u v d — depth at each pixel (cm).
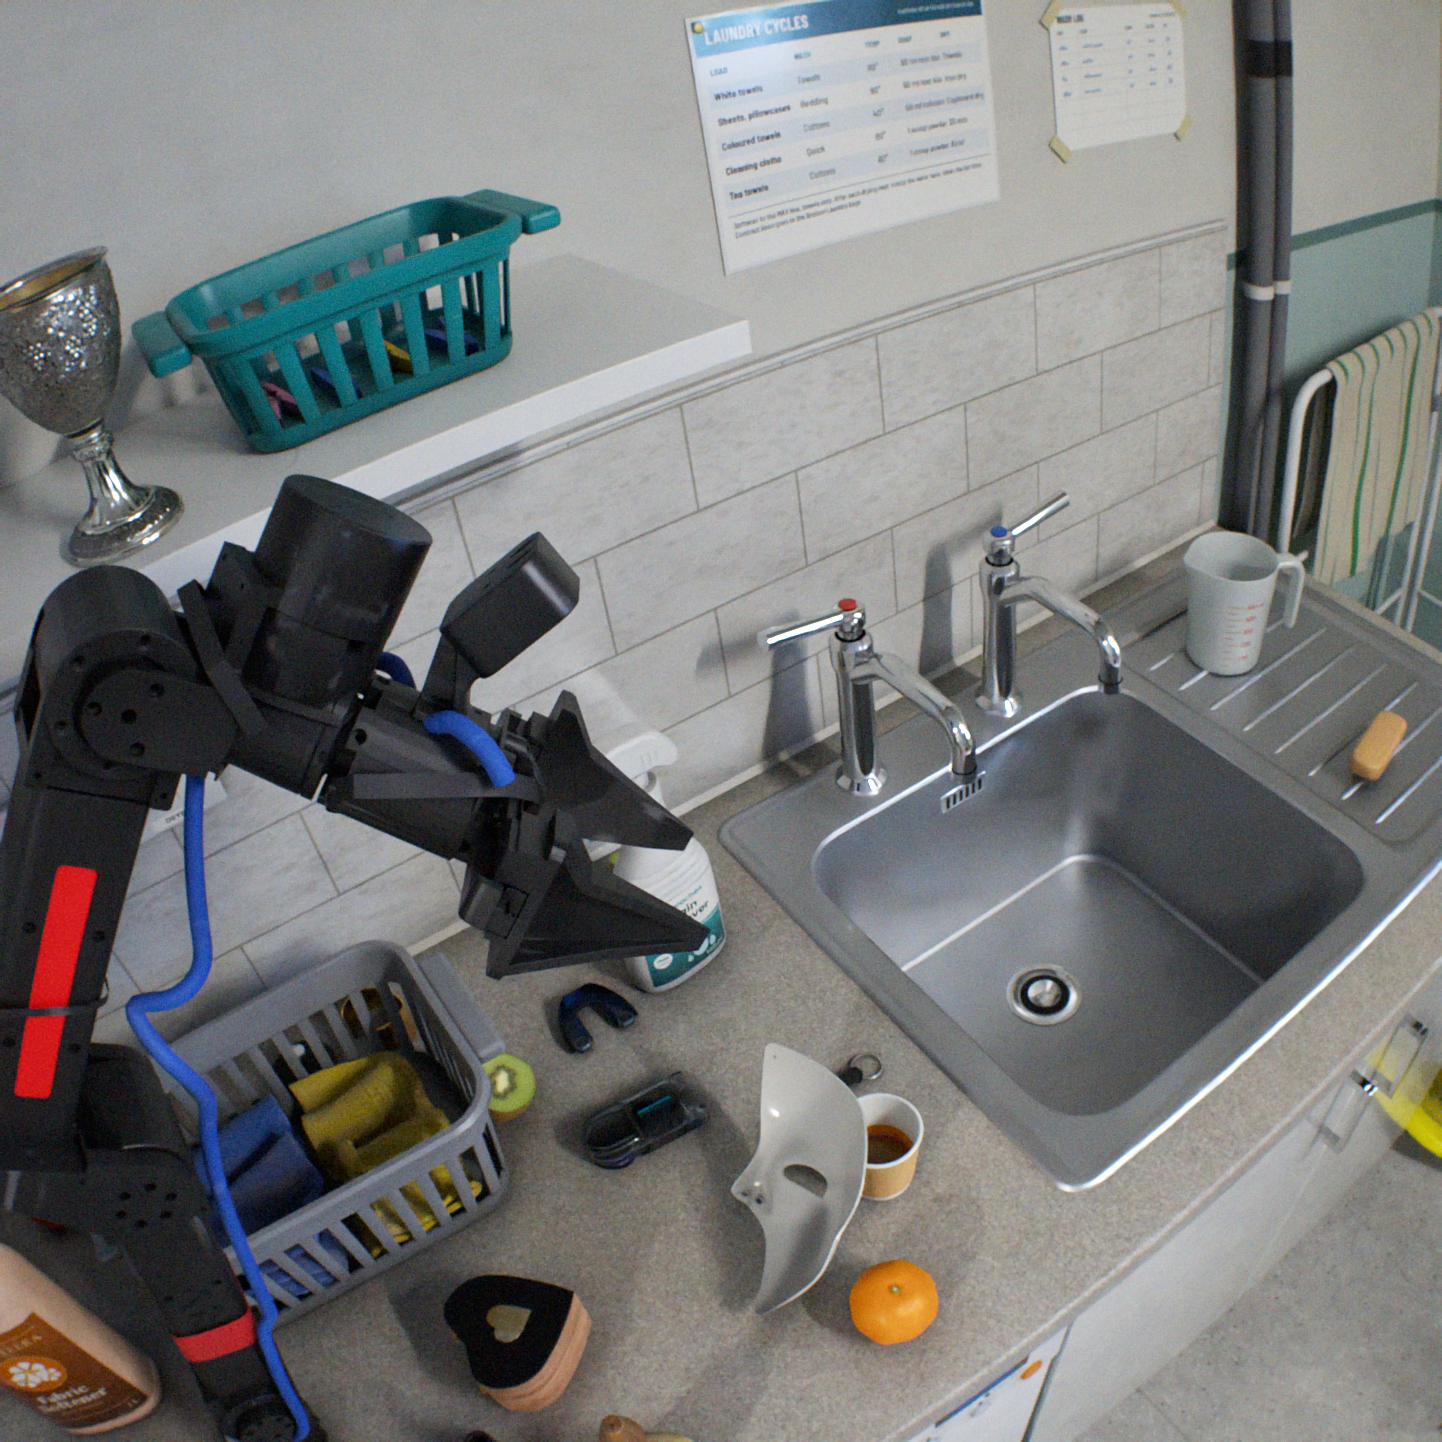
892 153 91.4
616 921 44.7
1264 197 112.9
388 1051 94.2
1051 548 126.8
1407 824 99.5
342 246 67.6
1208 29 101.3
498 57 71.3
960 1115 85.9
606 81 76.2
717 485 99.2
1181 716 115.2
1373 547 151.5
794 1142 80.5
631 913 44.7
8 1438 70.0
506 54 71.4
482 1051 80.3
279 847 93.8
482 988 102.5
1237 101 108.8
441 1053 91.6
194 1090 45.5
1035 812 126.6
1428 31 120.3
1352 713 112.2
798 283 94.0
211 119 63.6
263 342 56.2
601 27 73.6
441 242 69.8
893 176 92.7
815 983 97.9
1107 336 114.9
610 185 81.0
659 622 103.4
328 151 69.0
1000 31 89.9
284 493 40.9
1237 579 120.7
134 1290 81.2
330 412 61.1
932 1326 73.1
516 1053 96.6
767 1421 69.5
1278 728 112.5
